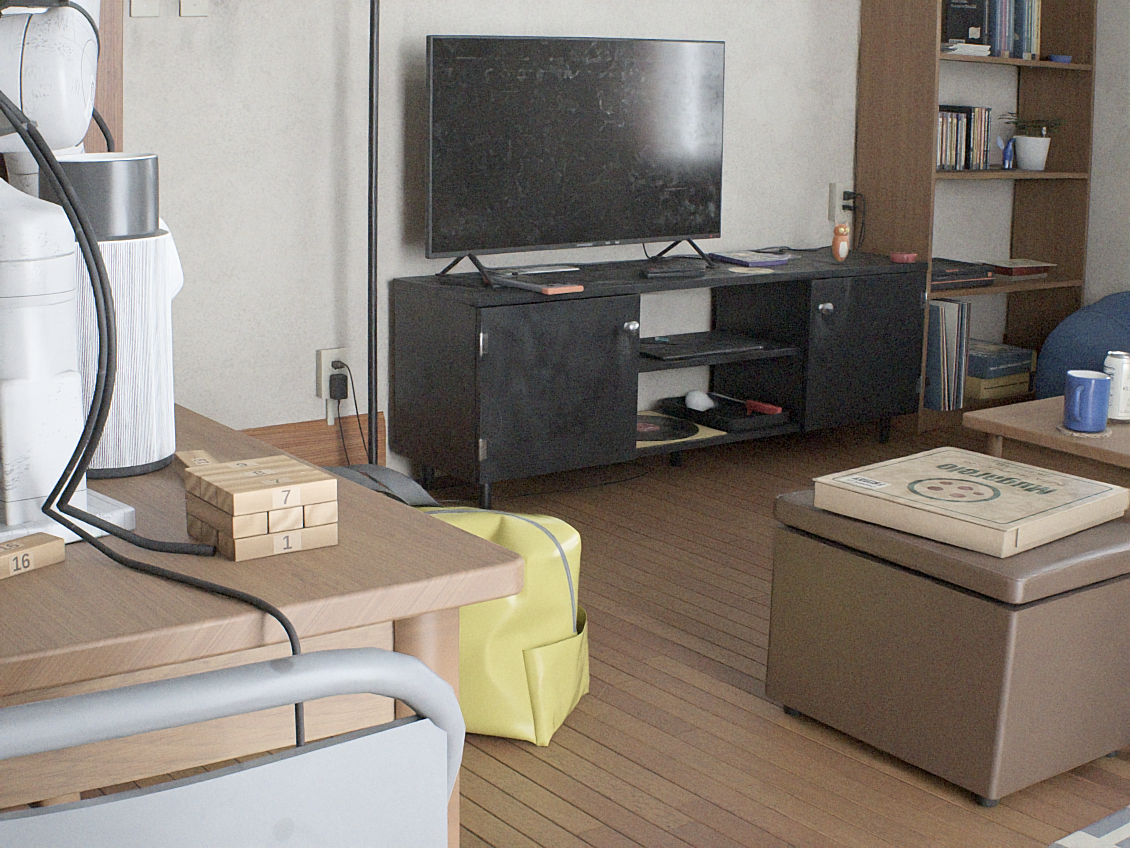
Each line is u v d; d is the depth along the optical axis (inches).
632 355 156.88
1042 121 204.89
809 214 190.16
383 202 156.74
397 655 30.68
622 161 162.45
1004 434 112.30
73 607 37.33
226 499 41.03
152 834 28.09
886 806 93.75
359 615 39.22
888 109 186.31
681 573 137.11
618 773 98.31
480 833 90.14
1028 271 200.87
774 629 106.38
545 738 101.70
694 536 147.51
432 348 152.82
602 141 160.55
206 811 28.70
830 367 173.18
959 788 95.99
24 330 40.77
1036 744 92.98
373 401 149.79
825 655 102.53
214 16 142.58
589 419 155.30
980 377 195.57
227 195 146.99
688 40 164.43
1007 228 212.39
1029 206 208.61
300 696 29.19
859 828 90.98
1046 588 89.94
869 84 188.14
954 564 92.25
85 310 47.35
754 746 102.39
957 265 192.65
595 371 154.62
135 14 137.64
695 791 95.90
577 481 165.58
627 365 156.76
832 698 102.37
